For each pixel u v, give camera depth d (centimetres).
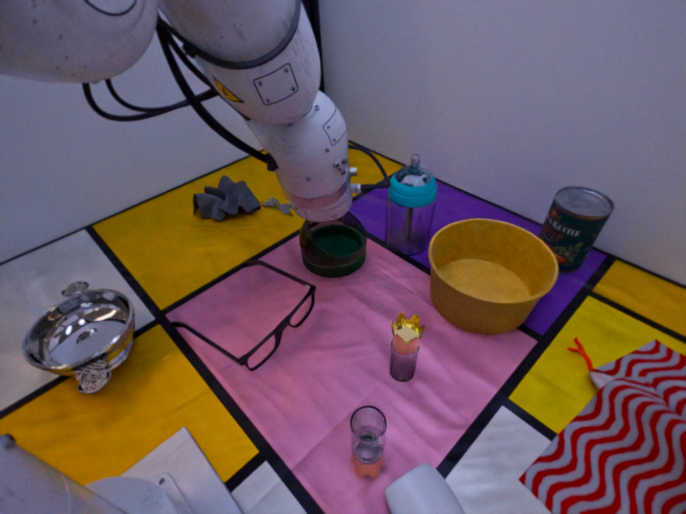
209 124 30.4
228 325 50.1
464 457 37.5
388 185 43.8
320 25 74.9
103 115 28.2
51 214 62.3
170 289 55.1
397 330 39.6
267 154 35.3
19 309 53.6
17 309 53.6
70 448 39.7
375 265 57.0
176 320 51.0
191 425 40.8
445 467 36.9
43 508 17.3
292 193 39.3
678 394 40.7
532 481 35.7
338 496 35.5
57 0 12.1
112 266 59.1
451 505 32.6
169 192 73.4
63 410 42.7
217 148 76.8
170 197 72.2
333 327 49.2
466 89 59.9
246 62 23.0
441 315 49.7
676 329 47.0
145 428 40.8
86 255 61.2
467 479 36.1
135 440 39.9
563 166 55.2
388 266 56.7
